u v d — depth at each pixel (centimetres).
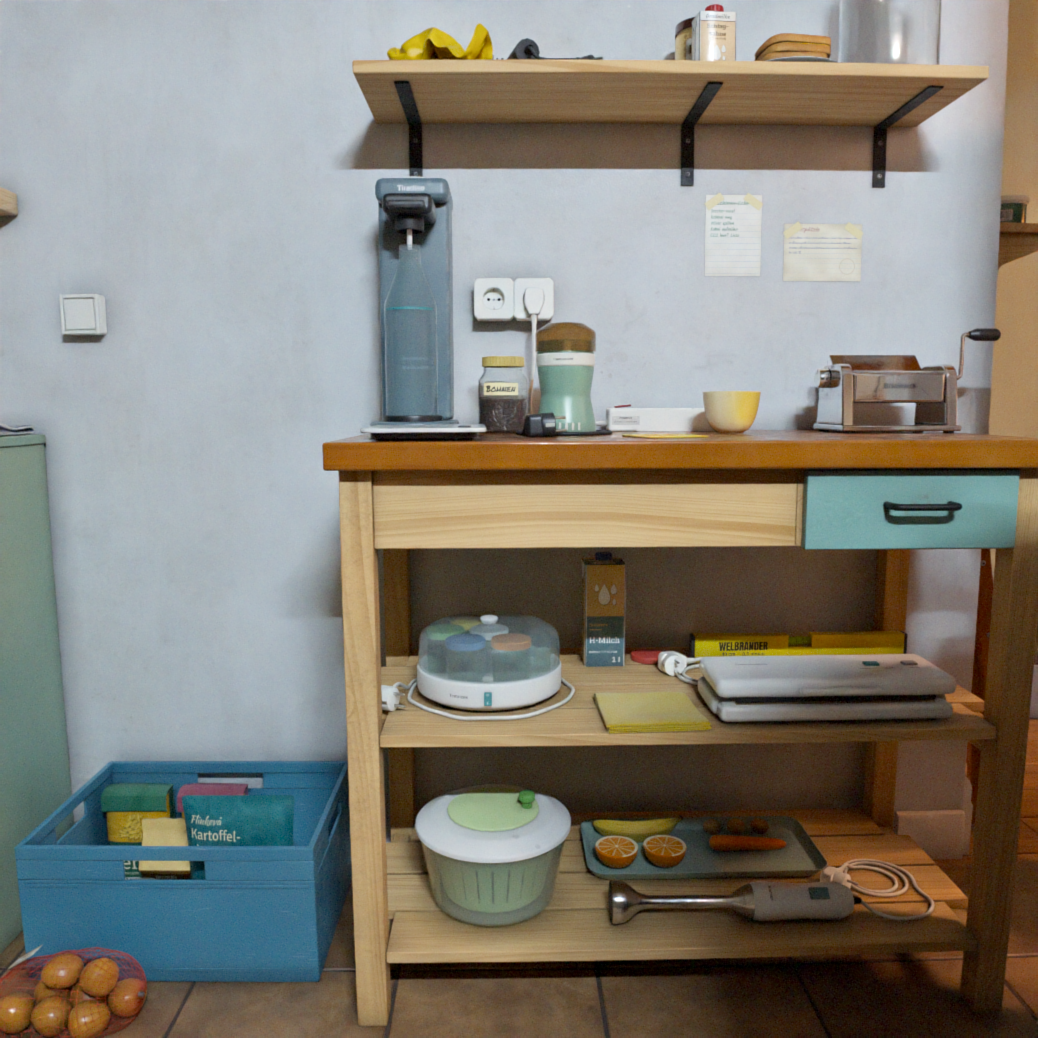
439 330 147.6
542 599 168.5
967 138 158.4
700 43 135.9
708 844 158.4
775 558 168.1
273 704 170.5
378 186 141.9
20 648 152.9
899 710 125.8
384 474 119.0
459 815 137.5
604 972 141.1
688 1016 130.4
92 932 137.0
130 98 155.5
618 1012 131.5
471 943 129.8
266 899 136.6
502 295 158.0
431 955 127.7
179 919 136.9
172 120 156.1
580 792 173.7
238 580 167.2
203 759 171.8
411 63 131.8
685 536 120.6
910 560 168.5
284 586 167.5
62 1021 124.5
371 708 122.2
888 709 125.8
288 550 166.6
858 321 162.4
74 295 156.6
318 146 157.1
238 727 171.0
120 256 159.1
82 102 155.5
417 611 168.5
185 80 155.3
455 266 160.2
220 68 155.1
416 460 114.8
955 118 157.9
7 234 158.3
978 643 181.4
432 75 133.3
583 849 157.6
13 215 157.3
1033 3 257.1
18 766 151.6
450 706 133.2
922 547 119.5
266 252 159.4
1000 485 118.5
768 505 120.2
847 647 157.4
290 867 136.0
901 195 159.6
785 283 161.4
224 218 158.5
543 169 158.2
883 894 140.7
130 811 161.1
